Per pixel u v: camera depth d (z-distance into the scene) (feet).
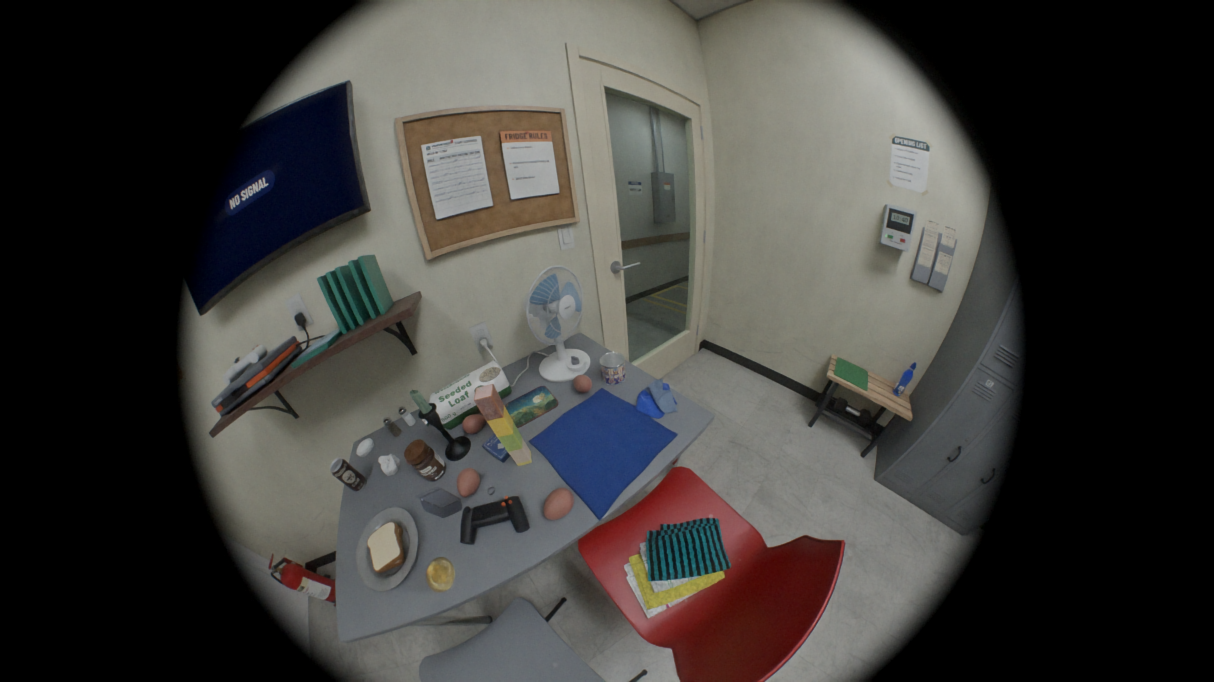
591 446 1.880
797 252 3.603
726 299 5.628
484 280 2.492
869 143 1.401
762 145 3.009
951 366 1.132
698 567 1.368
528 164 2.110
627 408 2.206
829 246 2.982
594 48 1.650
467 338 2.625
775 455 3.552
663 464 1.654
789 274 3.958
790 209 3.304
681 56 2.278
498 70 1.342
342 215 1.083
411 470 1.670
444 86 1.157
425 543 1.106
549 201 2.503
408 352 2.186
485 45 1.063
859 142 1.537
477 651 0.828
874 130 1.190
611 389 2.482
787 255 3.818
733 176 3.900
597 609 1.984
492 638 0.966
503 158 1.939
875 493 2.077
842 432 3.417
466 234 2.100
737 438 4.103
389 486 1.483
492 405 1.365
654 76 2.288
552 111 1.911
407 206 1.610
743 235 4.459
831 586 0.481
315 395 1.470
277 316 0.975
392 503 1.340
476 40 0.971
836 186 2.329
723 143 3.607
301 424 1.356
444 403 1.998
